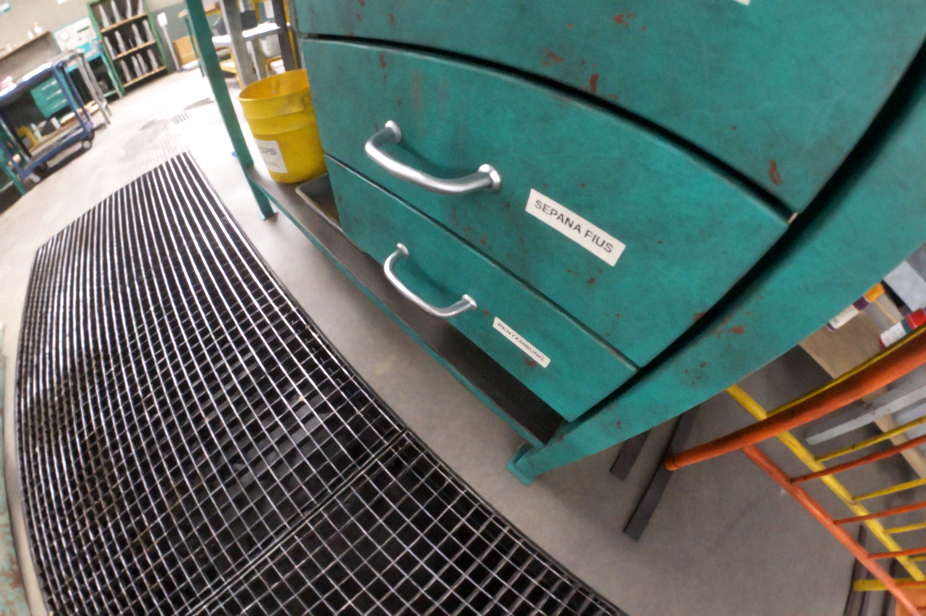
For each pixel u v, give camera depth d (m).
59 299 0.714
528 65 0.138
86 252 0.864
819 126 0.065
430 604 0.844
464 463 0.592
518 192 0.201
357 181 0.350
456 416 0.647
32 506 0.343
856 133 0.055
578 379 0.278
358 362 0.701
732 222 0.114
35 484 0.376
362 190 0.355
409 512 1.031
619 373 0.233
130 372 0.636
